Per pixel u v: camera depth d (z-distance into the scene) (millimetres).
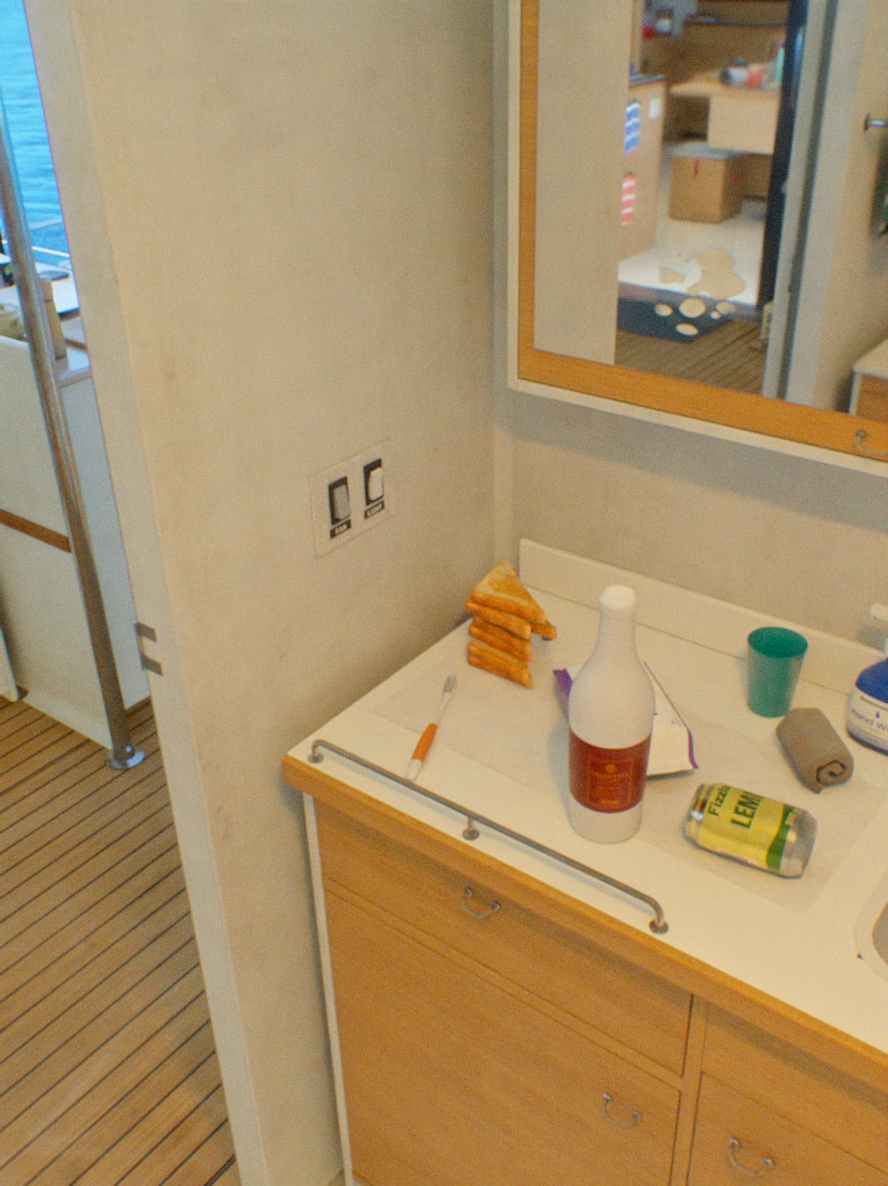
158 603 1163
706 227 1111
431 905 1286
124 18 921
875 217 1013
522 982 1242
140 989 2108
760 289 1104
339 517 1303
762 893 1106
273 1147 1608
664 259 1151
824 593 1355
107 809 2539
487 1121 1405
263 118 1065
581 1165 1321
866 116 984
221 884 1343
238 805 1326
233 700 1266
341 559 1349
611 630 1046
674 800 1225
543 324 1271
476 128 1320
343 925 1419
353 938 1418
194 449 1114
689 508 1420
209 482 1143
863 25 956
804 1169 1093
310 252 1163
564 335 1260
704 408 1197
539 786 1249
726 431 1192
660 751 1239
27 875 2368
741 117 1047
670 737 1242
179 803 1313
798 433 1145
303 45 1078
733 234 1097
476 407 1484
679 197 1115
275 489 1223
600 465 1474
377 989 1434
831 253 1049
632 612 1036
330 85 1120
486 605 1395
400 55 1186
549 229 1216
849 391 1093
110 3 908
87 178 956
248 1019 1468
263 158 1079
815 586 1359
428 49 1217
